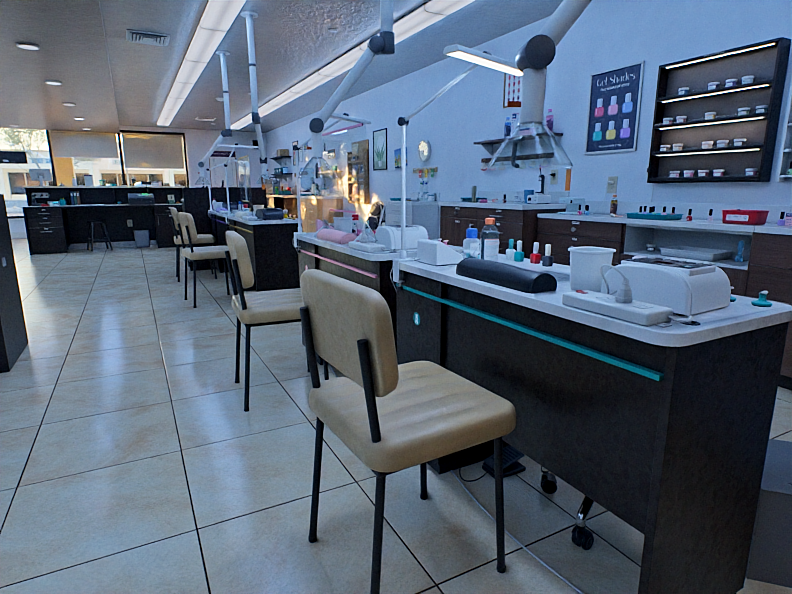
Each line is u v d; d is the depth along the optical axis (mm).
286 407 2375
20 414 2307
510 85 4539
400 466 1070
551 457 1285
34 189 8281
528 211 3906
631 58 3458
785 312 1094
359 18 4108
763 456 1196
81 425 2199
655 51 3300
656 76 3311
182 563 1387
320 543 1464
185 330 3671
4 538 1488
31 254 7864
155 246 9046
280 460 1911
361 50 4857
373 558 1123
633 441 1059
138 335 3548
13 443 2044
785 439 2062
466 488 1717
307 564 1382
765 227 2519
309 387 2613
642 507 1055
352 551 1431
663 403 981
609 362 1072
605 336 1095
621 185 3630
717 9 2938
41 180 8243
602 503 1151
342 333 1141
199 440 2065
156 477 1801
